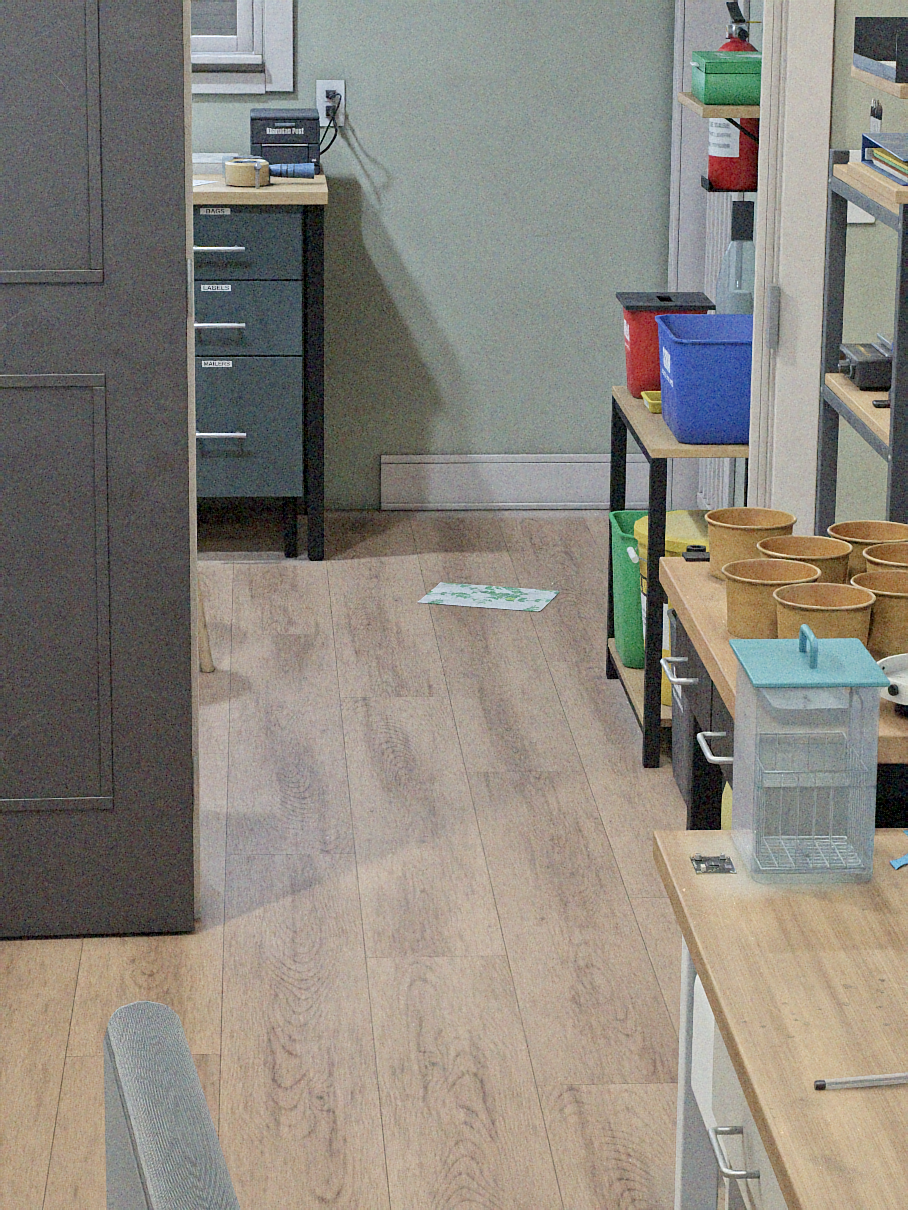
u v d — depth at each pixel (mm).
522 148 7904
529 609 7082
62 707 4887
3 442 4773
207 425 7426
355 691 6413
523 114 7883
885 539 3835
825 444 4499
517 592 7240
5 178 4675
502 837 5503
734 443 5802
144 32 4646
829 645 3088
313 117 7577
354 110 7853
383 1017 4672
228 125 7843
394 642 6797
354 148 7877
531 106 7879
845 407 4312
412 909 5136
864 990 2743
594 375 8060
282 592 7226
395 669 6582
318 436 7454
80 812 4932
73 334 4745
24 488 4794
